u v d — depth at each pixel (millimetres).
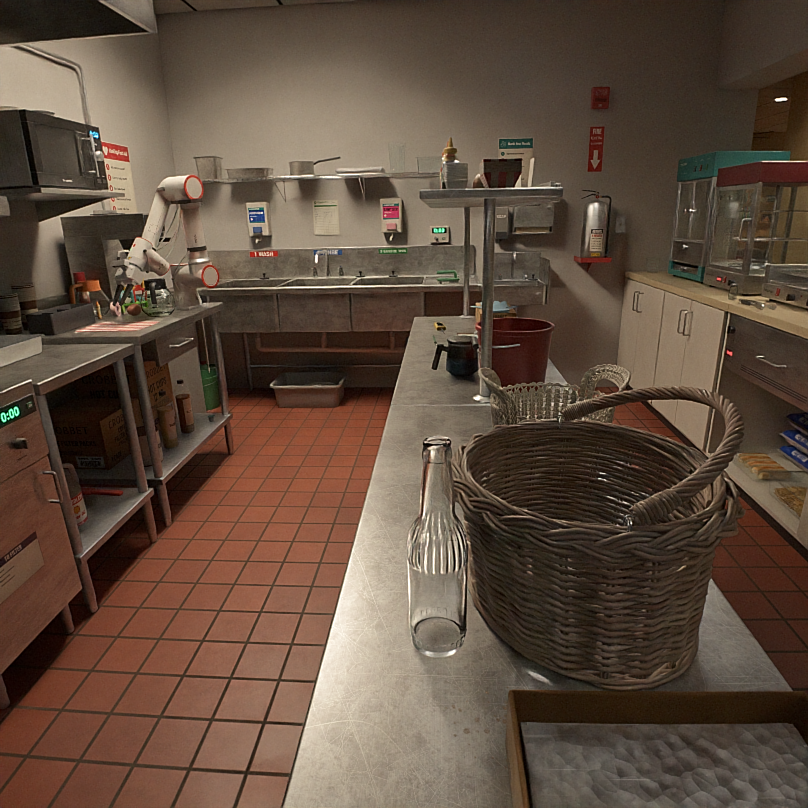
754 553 2214
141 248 2471
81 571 1894
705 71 3665
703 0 3529
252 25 3737
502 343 1330
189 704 1576
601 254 3923
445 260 4160
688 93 3716
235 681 1657
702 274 3318
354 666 546
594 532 466
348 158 3986
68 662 1730
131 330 2309
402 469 976
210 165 3845
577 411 692
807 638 1754
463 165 1383
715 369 2752
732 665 531
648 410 3871
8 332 2274
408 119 3879
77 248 2779
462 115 3850
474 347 1378
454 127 3878
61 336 2237
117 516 2122
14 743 1446
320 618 1921
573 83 3742
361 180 4030
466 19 3654
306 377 4344
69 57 2864
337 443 3426
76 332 2313
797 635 1769
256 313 3765
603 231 3872
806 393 2039
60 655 1759
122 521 2115
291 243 4206
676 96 3727
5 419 1502
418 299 3671
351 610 626
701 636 571
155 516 2612
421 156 3953
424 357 1748
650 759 403
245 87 3869
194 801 1299
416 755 452
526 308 4262
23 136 2046
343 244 4186
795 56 2875
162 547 2359
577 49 3673
